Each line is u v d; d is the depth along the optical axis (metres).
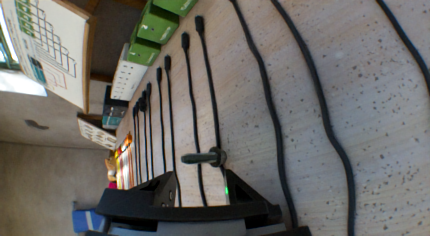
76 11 0.187
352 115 0.083
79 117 0.805
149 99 0.368
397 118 0.061
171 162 0.258
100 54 0.463
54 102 0.634
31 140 1.075
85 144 1.500
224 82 0.178
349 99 0.085
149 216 0.064
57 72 0.328
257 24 0.148
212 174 0.178
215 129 0.175
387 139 0.065
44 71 0.327
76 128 1.031
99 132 0.903
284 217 0.109
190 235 0.059
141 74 0.450
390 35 0.063
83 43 0.232
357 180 0.076
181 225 0.063
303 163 0.105
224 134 0.170
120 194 0.072
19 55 0.267
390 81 0.065
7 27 0.180
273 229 0.065
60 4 0.170
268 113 0.133
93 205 1.486
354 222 0.071
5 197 0.759
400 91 0.060
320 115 0.100
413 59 0.053
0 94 0.397
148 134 0.362
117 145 0.797
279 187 0.117
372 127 0.073
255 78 0.146
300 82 0.113
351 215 0.071
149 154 0.347
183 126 0.237
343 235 0.073
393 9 0.058
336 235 0.077
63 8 0.178
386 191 0.061
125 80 0.459
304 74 0.111
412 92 0.055
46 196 1.136
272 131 0.128
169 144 0.268
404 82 0.058
